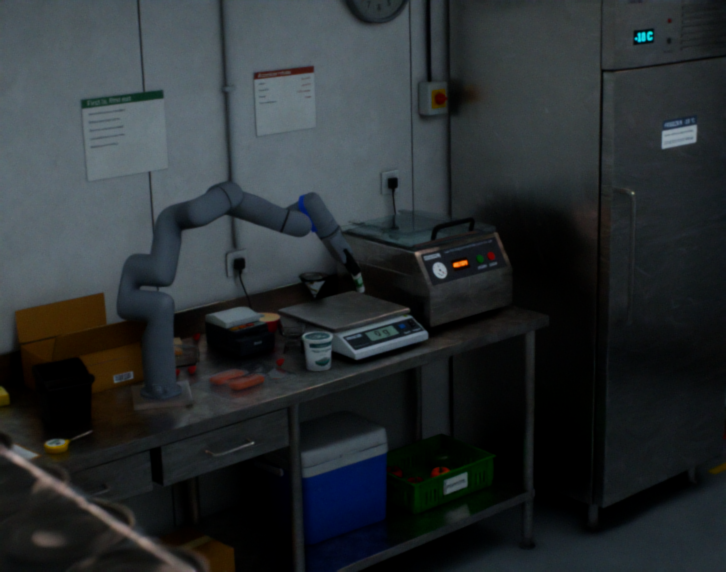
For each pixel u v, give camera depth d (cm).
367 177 500.8
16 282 416.3
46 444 364.5
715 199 504.2
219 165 456.9
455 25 505.7
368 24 486.9
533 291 502.1
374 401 525.4
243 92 457.5
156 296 391.9
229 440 393.7
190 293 459.4
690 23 473.9
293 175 478.2
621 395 489.8
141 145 435.3
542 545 499.8
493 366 526.9
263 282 478.8
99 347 405.0
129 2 422.8
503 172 501.8
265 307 478.8
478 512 475.0
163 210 402.2
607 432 488.7
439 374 546.0
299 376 419.0
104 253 434.6
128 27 424.3
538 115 482.7
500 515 525.6
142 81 432.0
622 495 502.4
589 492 500.3
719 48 487.7
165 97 438.0
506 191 502.6
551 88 475.4
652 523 514.7
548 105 478.1
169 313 393.1
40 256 419.9
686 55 475.8
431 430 549.3
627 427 496.0
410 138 510.9
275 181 473.6
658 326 496.3
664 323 498.4
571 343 492.4
